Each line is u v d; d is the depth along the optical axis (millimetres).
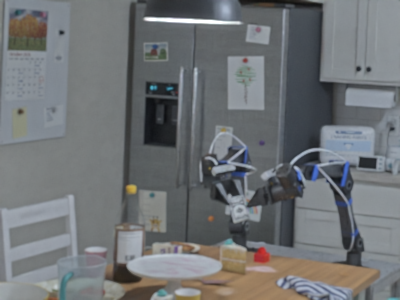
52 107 4570
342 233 3757
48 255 4612
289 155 4947
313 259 3922
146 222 5104
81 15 4776
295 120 5002
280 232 4897
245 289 3128
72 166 4762
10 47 4267
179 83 4963
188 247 3616
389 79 5105
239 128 4899
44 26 4486
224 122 4931
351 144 5049
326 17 5243
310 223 4969
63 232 4717
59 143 4654
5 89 4248
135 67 5135
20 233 4409
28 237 4464
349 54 5200
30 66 4403
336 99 5565
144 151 5111
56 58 4582
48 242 3671
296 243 4991
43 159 4543
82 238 4870
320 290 3089
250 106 4875
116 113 5110
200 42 4986
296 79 4990
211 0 2849
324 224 4940
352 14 5194
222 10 2865
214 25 4955
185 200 5016
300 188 3455
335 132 5041
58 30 4587
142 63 5118
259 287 3160
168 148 5056
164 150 5065
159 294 2507
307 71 5130
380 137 5454
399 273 3870
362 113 5496
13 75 4294
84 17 4800
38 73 4460
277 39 4820
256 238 4860
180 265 3004
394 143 5422
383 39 5127
